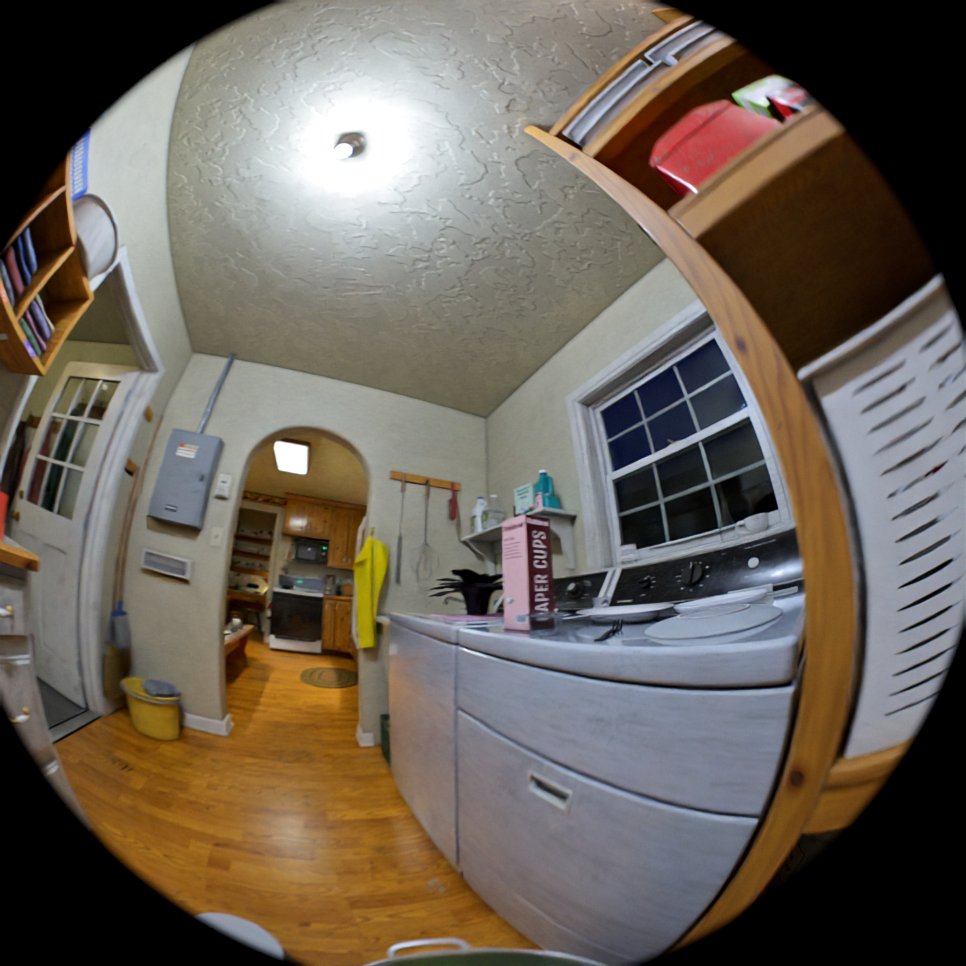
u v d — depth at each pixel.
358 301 1.484
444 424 2.419
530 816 0.325
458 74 0.420
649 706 0.256
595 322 1.576
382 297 1.474
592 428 1.609
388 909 0.219
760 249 0.199
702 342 1.054
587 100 0.331
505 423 2.333
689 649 0.242
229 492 1.531
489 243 1.187
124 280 0.602
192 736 0.833
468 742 0.550
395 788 0.953
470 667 0.614
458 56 0.337
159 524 1.244
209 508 1.443
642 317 1.267
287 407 1.870
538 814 0.314
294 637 3.629
